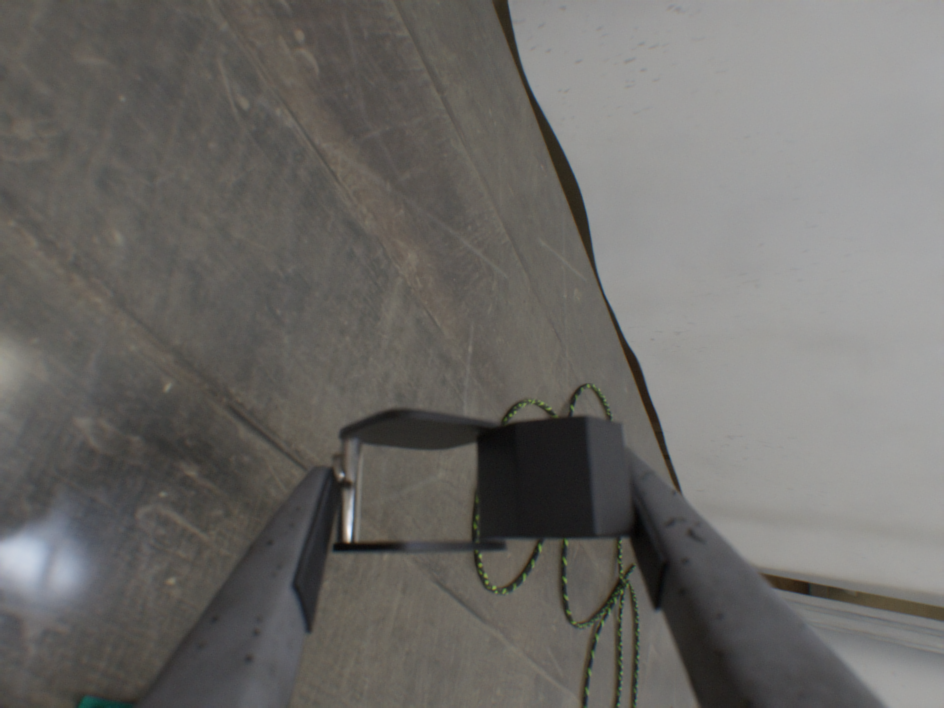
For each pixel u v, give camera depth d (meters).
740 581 0.088
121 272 0.137
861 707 0.069
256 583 0.094
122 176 0.138
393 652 0.221
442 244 0.254
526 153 0.327
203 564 0.154
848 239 0.337
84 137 0.131
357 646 0.204
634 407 0.505
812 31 0.268
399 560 0.225
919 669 0.670
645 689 0.523
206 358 0.156
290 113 0.182
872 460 0.501
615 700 0.449
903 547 0.606
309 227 0.188
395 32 0.227
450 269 0.259
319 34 0.193
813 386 0.462
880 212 0.322
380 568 0.215
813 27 0.266
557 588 0.356
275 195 0.176
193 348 0.153
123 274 0.138
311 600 0.101
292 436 0.181
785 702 0.070
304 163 0.186
